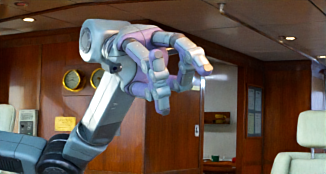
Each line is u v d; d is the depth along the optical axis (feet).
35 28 12.448
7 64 13.220
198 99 13.351
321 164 7.310
